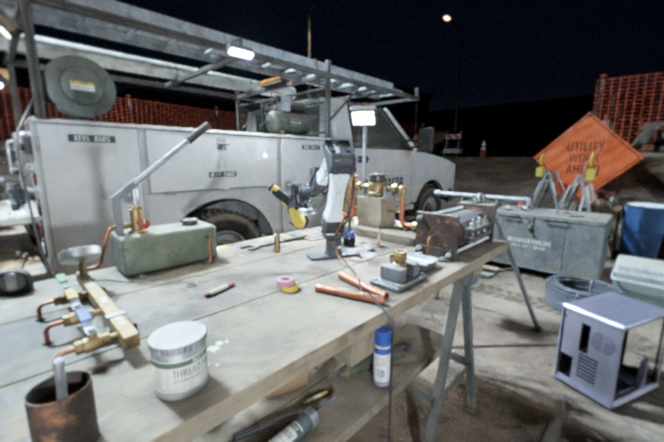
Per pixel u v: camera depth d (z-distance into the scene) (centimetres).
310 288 94.3
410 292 91.8
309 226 339.2
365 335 75.9
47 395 42.6
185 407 49.0
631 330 240.3
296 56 333.6
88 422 41.5
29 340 66.7
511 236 356.6
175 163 236.5
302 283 98.1
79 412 40.3
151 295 89.0
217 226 269.6
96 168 203.2
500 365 198.6
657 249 388.2
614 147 455.1
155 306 82.4
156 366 49.5
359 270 109.8
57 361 36.1
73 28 235.3
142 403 49.7
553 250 330.8
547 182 489.7
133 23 214.5
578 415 159.0
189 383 50.7
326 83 345.4
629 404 167.3
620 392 168.4
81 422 40.6
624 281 269.1
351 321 75.2
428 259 117.0
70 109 203.1
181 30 250.7
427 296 96.6
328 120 351.2
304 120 332.9
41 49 291.6
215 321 74.9
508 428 152.0
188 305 82.8
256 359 60.8
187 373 50.3
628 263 273.9
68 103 202.1
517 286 323.1
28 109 192.3
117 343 65.8
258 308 81.5
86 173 199.9
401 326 175.5
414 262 100.5
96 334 65.7
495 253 137.7
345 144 117.3
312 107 367.1
